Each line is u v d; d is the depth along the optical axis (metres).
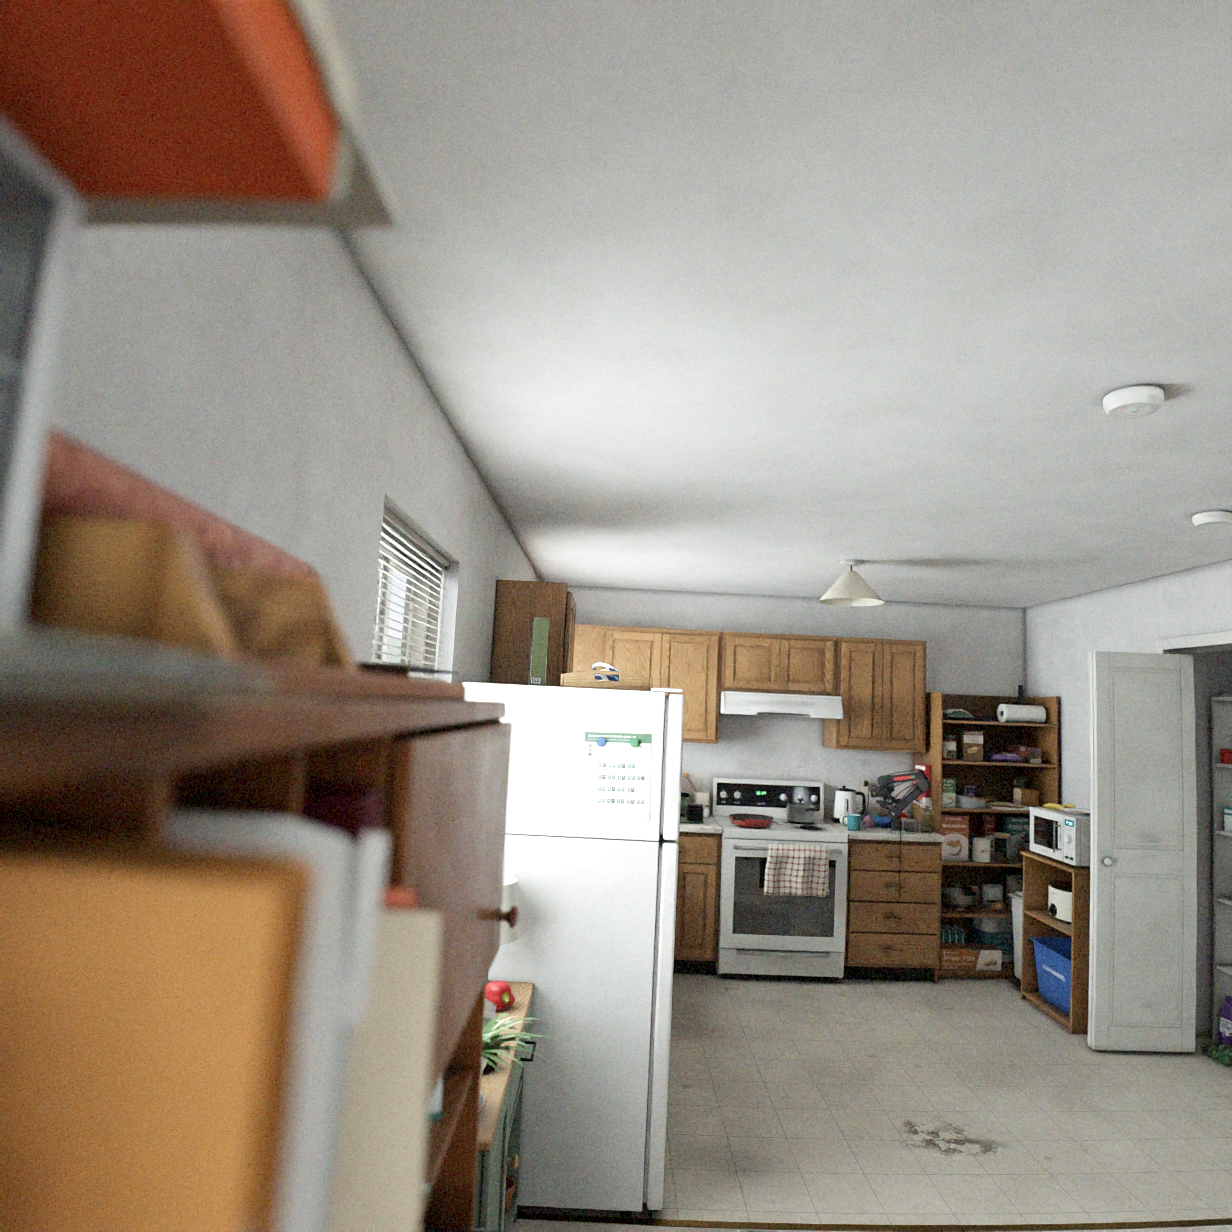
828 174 1.146
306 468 1.272
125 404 0.788
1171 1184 2.572
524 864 2.483
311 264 1.238
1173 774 3.817
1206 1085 3.325
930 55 0.913
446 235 1.355
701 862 4.717
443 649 2.530
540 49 0.941
